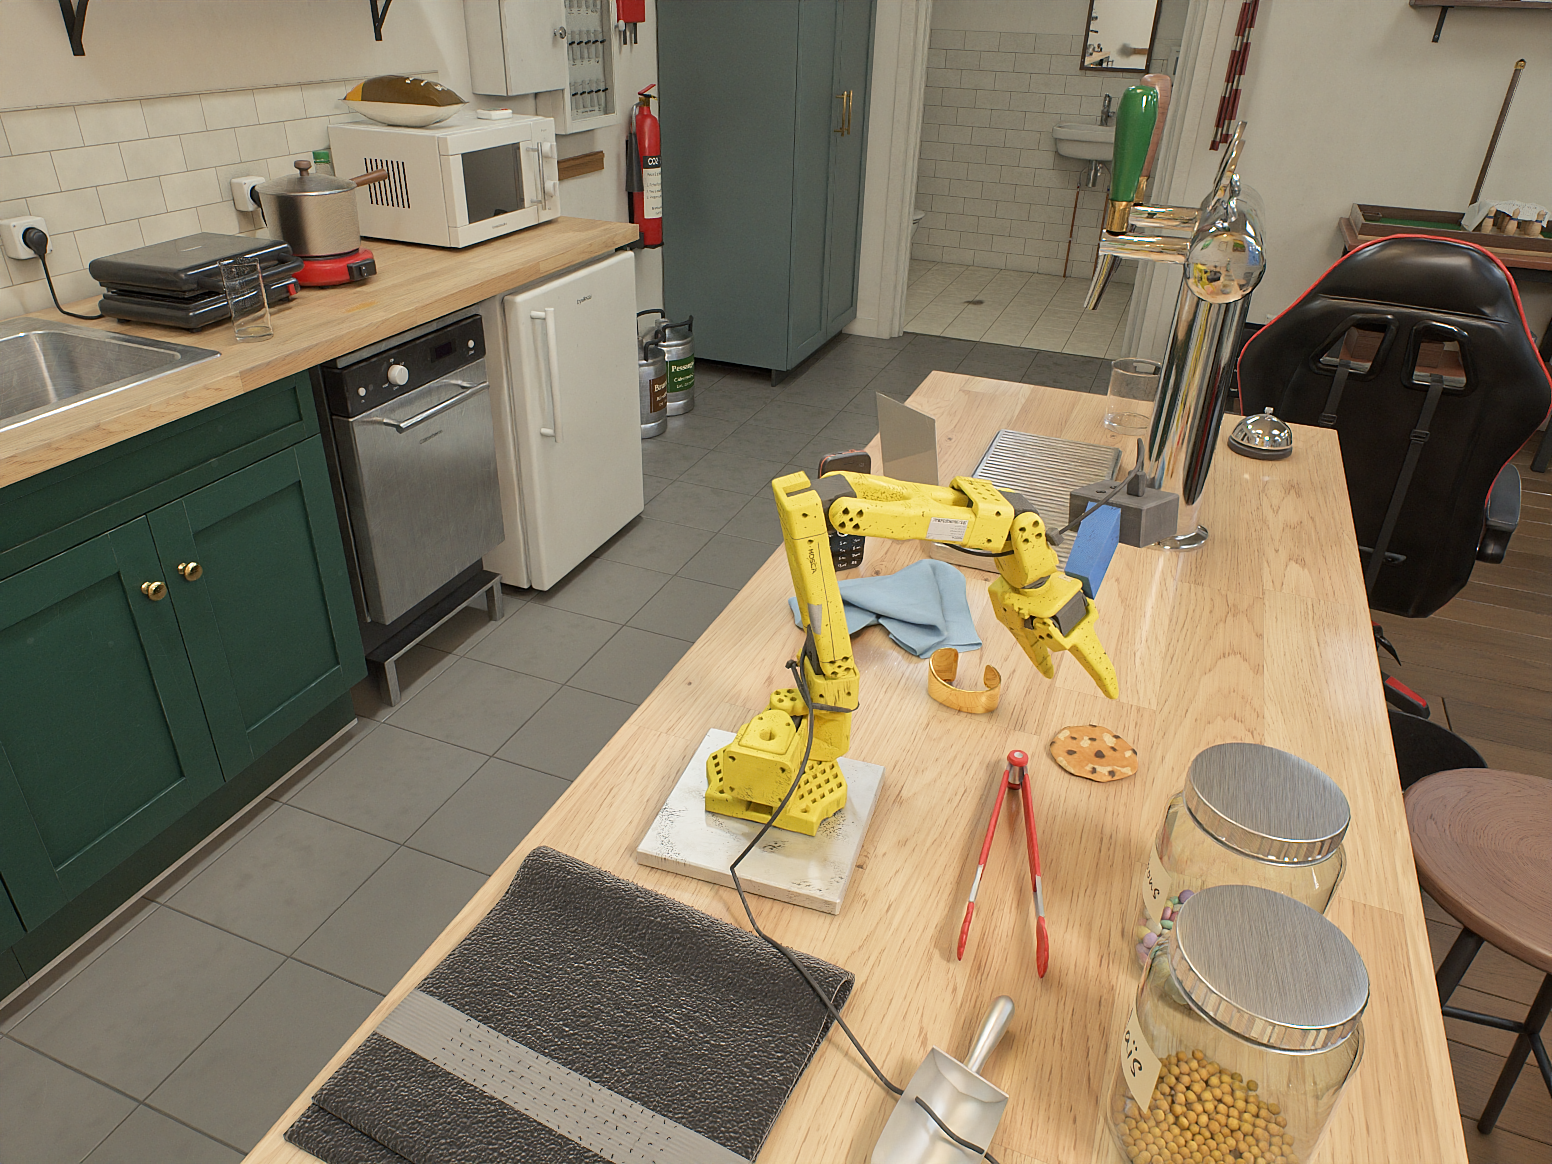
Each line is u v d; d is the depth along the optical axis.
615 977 0.663
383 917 1.925
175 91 2.252
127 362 1.915
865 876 0.756
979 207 6.397
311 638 2.150
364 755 2.321
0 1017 1.722
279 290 2.122
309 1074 1.647
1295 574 1.169
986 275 6.361
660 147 4.235
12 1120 1.570
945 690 0.929
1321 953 0.514
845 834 0.771
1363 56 3.958
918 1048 0.635
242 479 1.893
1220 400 1.142
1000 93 6.070
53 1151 1.531
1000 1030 0.622
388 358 2.165
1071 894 0.746
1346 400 2.062
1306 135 4.137
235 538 1.916
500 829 2.131
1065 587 0.779
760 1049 0.618
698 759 0.841
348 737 2.374
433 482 2.391
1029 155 6.160
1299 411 2.114
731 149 4.107
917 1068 0.623
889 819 0.809
